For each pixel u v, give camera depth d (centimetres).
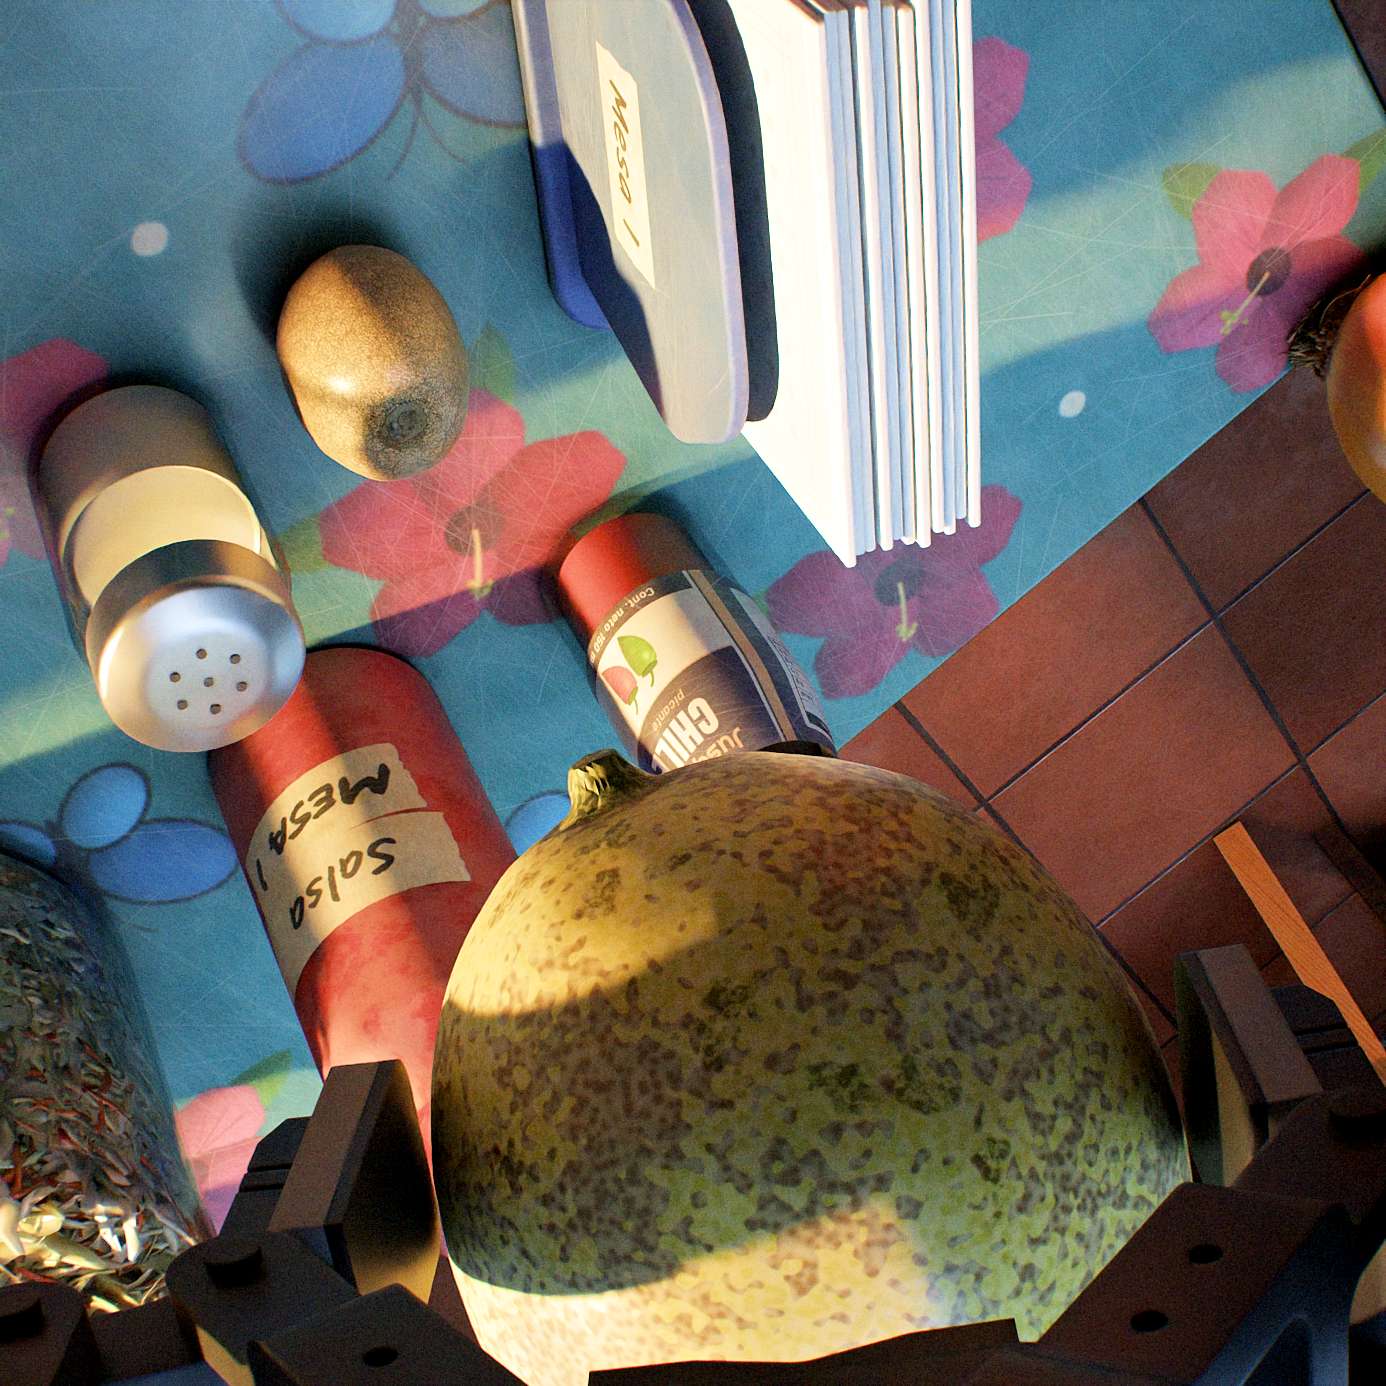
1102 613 179.3
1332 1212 15.0
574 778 22.4
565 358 52.6
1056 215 55.5
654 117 41.4
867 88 36.6
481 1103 20.7
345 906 48.5
